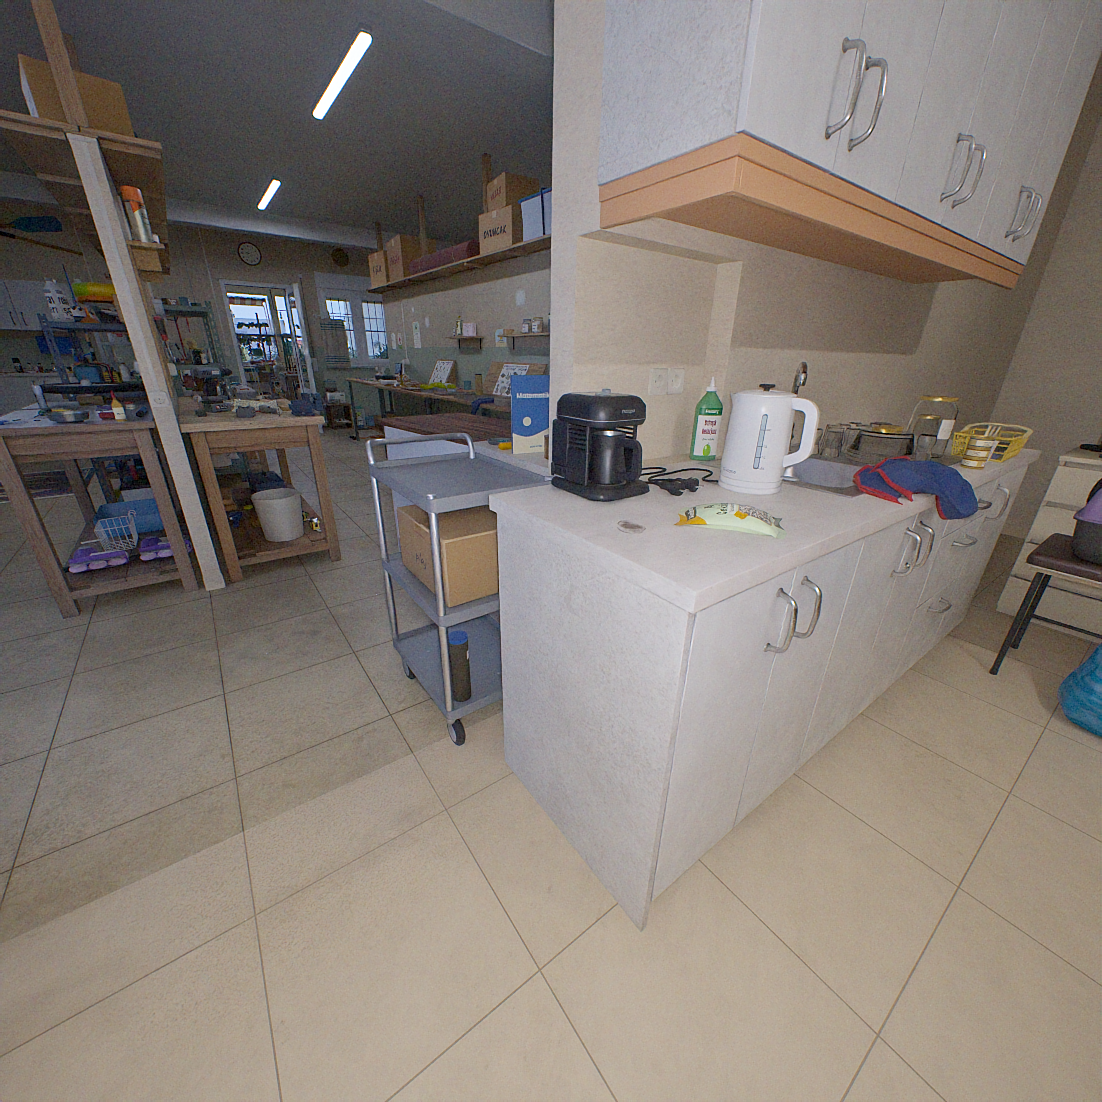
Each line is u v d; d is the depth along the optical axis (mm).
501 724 1689
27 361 5993
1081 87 1603
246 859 1225
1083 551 1719
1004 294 2901
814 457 1685
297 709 1740
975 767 1550
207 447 2395
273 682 1878
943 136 1184
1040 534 2284
